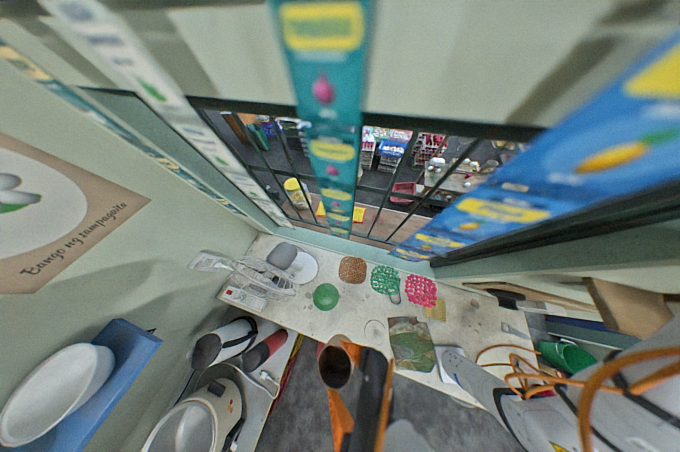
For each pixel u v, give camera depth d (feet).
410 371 1.767
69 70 0.638
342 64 0.247
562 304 1.391
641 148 0.230
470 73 0.316
